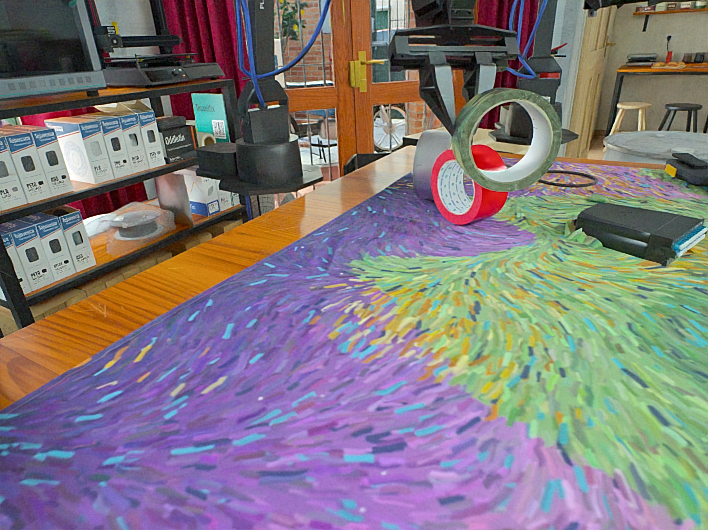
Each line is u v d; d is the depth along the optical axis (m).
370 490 0.301
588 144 3.998
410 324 0.469
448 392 0.379
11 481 0.320
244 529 0.281
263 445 0.338
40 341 0.473
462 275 0.558
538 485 0.299
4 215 1.428
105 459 0.333
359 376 0.401
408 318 0.479
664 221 0.590
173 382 0.405
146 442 0.346
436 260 0.598
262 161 0.897
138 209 2.323
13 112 1.397
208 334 0.469
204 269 0.606
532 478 0.304
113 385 0.406
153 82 1.814
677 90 4.993
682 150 1.699
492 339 0.441
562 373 0.394
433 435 0.339
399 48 0.533
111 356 0.444
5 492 0.313
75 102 1.540
